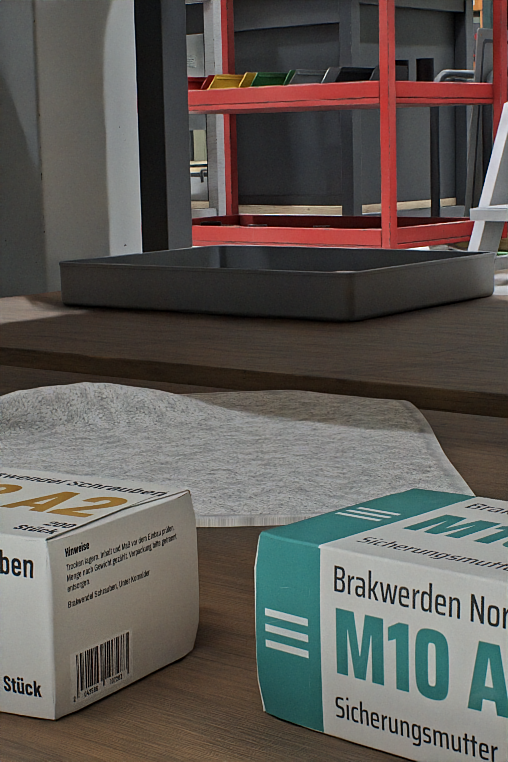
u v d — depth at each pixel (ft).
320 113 15.509
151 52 6.964
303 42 15.529
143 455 2.979
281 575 1.605
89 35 7.076
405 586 1.496
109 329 5.129
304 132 15.663
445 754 1.489
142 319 5.397
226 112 13.932
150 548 1.765
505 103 12.021
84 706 1.682
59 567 1.630
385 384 3.871
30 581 1.631
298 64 15.603
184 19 7.017
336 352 4.445
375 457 2.905
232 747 1.568
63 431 3.241
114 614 1.714
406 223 13.750
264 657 1.637
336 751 1.552
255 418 3.343
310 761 1.528
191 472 2.815
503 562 1.489
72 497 1.808
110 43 7.180
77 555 1.655
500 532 1.602
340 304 5.142
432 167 14.625
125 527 1.724
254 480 2.732
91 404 3.298
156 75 6.963
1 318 5.537
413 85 12.093
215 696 1.714
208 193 16.560
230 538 2.394
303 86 12.192
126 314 5.567
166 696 1.718
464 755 1.474
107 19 7.154
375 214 15.536
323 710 1.588
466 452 3.000
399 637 1.507
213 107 12.792
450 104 12.768
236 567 2.231
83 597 1.666
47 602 1.623
